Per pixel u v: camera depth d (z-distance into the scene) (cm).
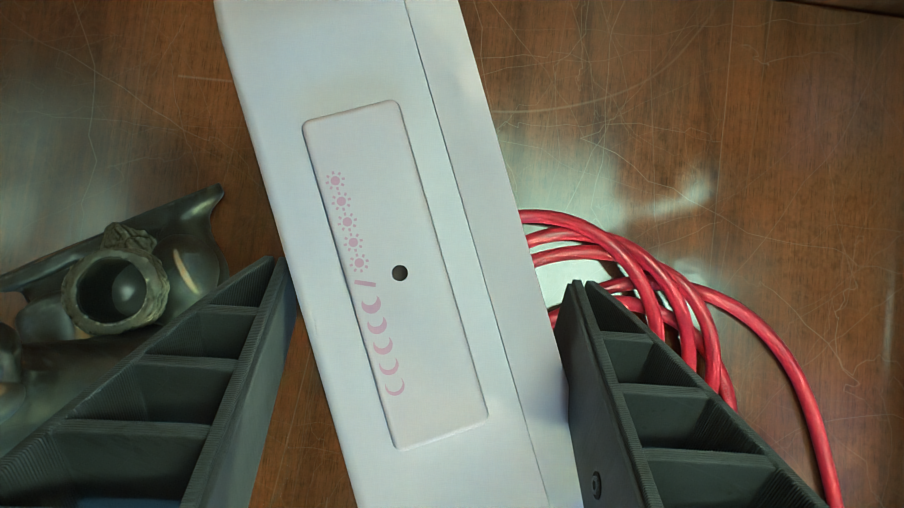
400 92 11.4
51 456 8.4
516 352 11.6
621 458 9.1
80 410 8.7
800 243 31.6
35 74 28.7
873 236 31.9
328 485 28.5
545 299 30.1
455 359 11.2
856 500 30.7
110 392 9.2
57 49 28.9
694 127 31.5
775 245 31.4
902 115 32.6
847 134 32.3
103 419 9.2
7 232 28.1
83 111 28.8
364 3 11.4
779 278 31.3
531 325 11.9
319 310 11.1
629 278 30.0
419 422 11.1
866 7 32.9
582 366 11.3
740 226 31.3
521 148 30.6
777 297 31.2
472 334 11.5
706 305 30.8
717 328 30.8
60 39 29.0
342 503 28.5
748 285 31.1
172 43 29.4
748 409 30.6
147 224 26.8
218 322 10.8
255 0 11.3
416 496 11.2
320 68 11.2
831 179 32.0
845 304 31.5
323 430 28.6
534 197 30.5
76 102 28.8
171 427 8.5
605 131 31.1
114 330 21.9
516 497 11.5
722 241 31.2
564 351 12.6
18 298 27.9
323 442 28.6
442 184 11.5
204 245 24.3
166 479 9.0
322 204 11.2
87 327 21.9
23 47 28.8
